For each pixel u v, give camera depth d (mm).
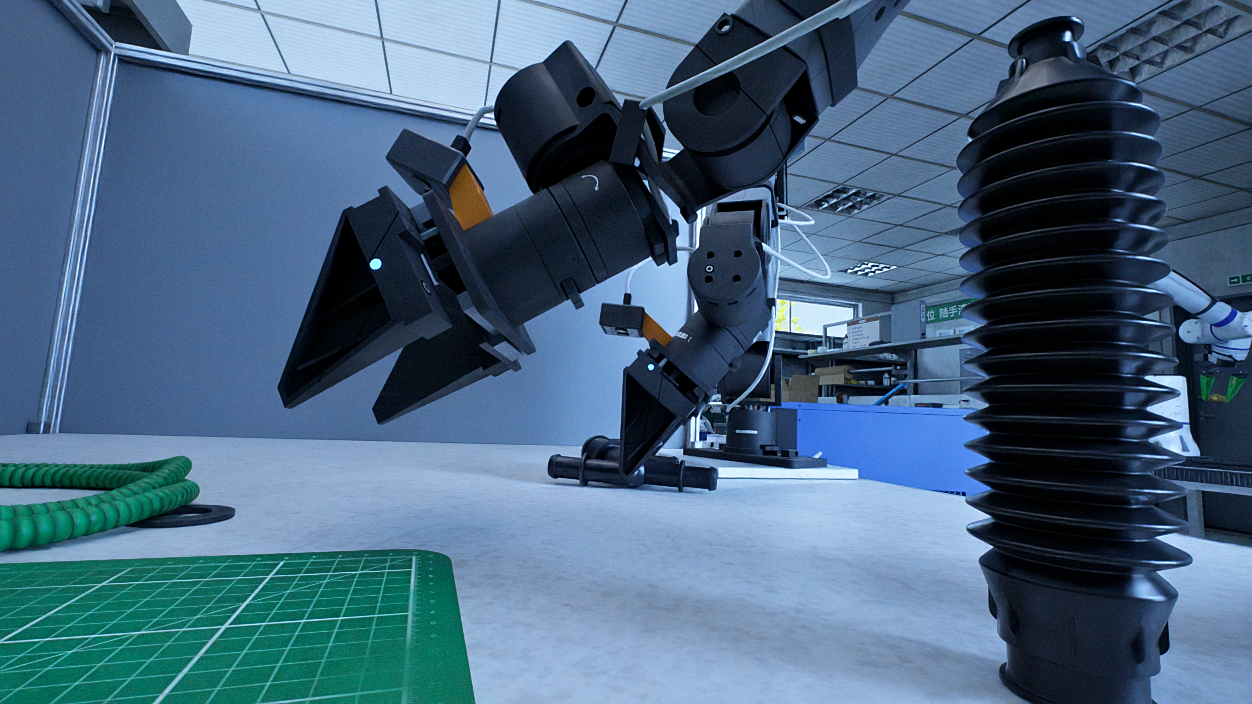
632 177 300
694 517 379
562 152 320
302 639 154
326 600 185
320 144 1006
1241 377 2307
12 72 740
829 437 2422
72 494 363
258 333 948
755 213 576
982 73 3228
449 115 1060
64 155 847
